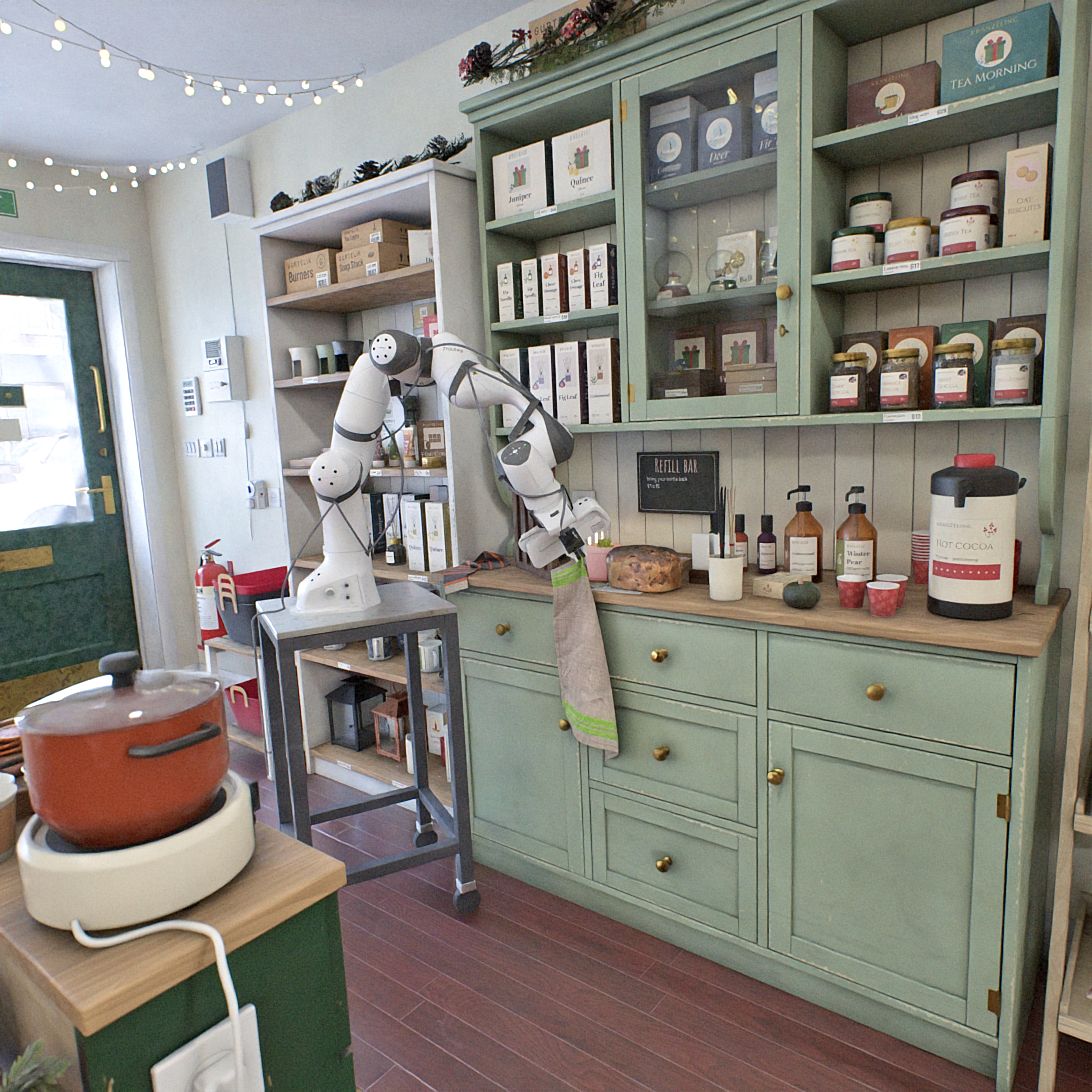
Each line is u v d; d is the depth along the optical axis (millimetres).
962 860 1434
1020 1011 1496
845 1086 1480
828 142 1605
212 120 3016
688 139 1864
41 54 2448
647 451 2220
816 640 1534
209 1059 627
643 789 1845
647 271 2013
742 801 1687
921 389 1685
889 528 1850
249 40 2418
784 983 1725
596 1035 1629
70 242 3466
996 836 1386
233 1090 619
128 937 623
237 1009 592
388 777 2648
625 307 1946
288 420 2765
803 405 1712
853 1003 1632
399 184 2204
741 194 1941
